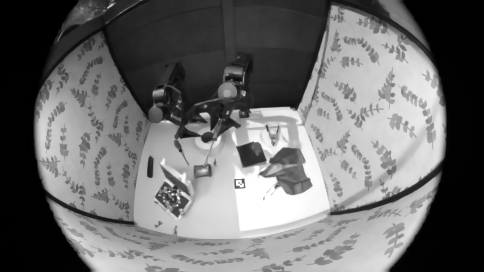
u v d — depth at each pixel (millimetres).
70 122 185
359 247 89
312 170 701
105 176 381
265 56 1495
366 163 342
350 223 246
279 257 208
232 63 447
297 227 508
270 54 1474
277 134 832
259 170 719
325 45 500
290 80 1848
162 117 398
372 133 317
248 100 768
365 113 349
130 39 910
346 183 452
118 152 525
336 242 172
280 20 1090
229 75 425
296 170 701
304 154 768
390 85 200
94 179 296
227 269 169
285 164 721
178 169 716
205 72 1584
